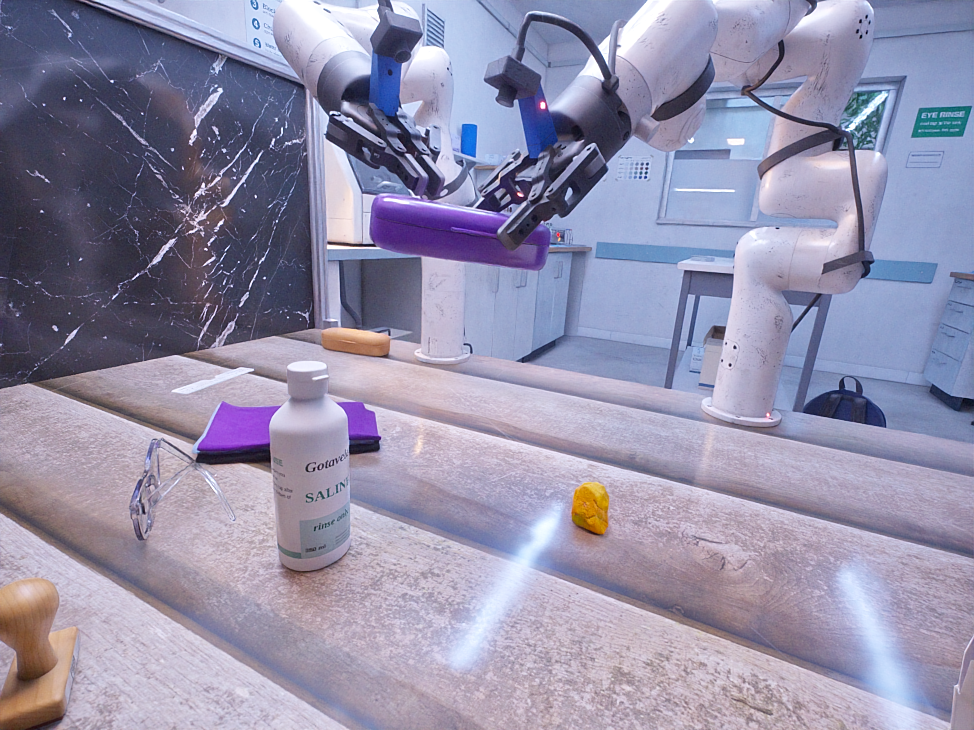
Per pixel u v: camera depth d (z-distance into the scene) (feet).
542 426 2.449
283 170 3.796
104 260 2.828
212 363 3.162
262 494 1.699
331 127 1.491
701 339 14.968
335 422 1.273
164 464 1.861
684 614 1.265
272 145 3.671
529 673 1.069
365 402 2.633
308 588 1.277
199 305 3.385
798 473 2.102
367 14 1.870
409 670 1.059
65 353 2.739
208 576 1.299
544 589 1.325
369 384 2.933
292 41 1.709
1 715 0.860
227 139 3.353
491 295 9.656
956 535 1.702
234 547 1.418
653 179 14.525
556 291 13.383
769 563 1.490
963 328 10.690
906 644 1.211
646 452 2.220
